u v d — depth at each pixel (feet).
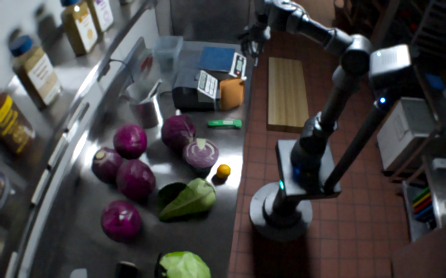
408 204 5.834
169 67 5.066
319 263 5.626
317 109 8.525
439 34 6.448
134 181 3.060
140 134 3.556
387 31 7.404
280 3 2.430
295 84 8.703
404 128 5.817
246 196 6.636
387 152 6.734
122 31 2.719
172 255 2.567
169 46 6.581
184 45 6.424
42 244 2.622
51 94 1.975
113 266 2.844
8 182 1.532
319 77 9.518
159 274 2.386
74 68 2.310
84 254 2.885
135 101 3.734
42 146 1.747
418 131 7.038
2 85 1.973
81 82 2.183
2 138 1.421
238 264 5.603
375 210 6.434
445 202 4.530
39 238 2.625
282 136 7.806
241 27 5.932
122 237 2.771
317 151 3.712
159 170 3.706
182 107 4.394
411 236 5.385
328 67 9.930
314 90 9.069
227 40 6.278
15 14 1.917
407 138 5.758
